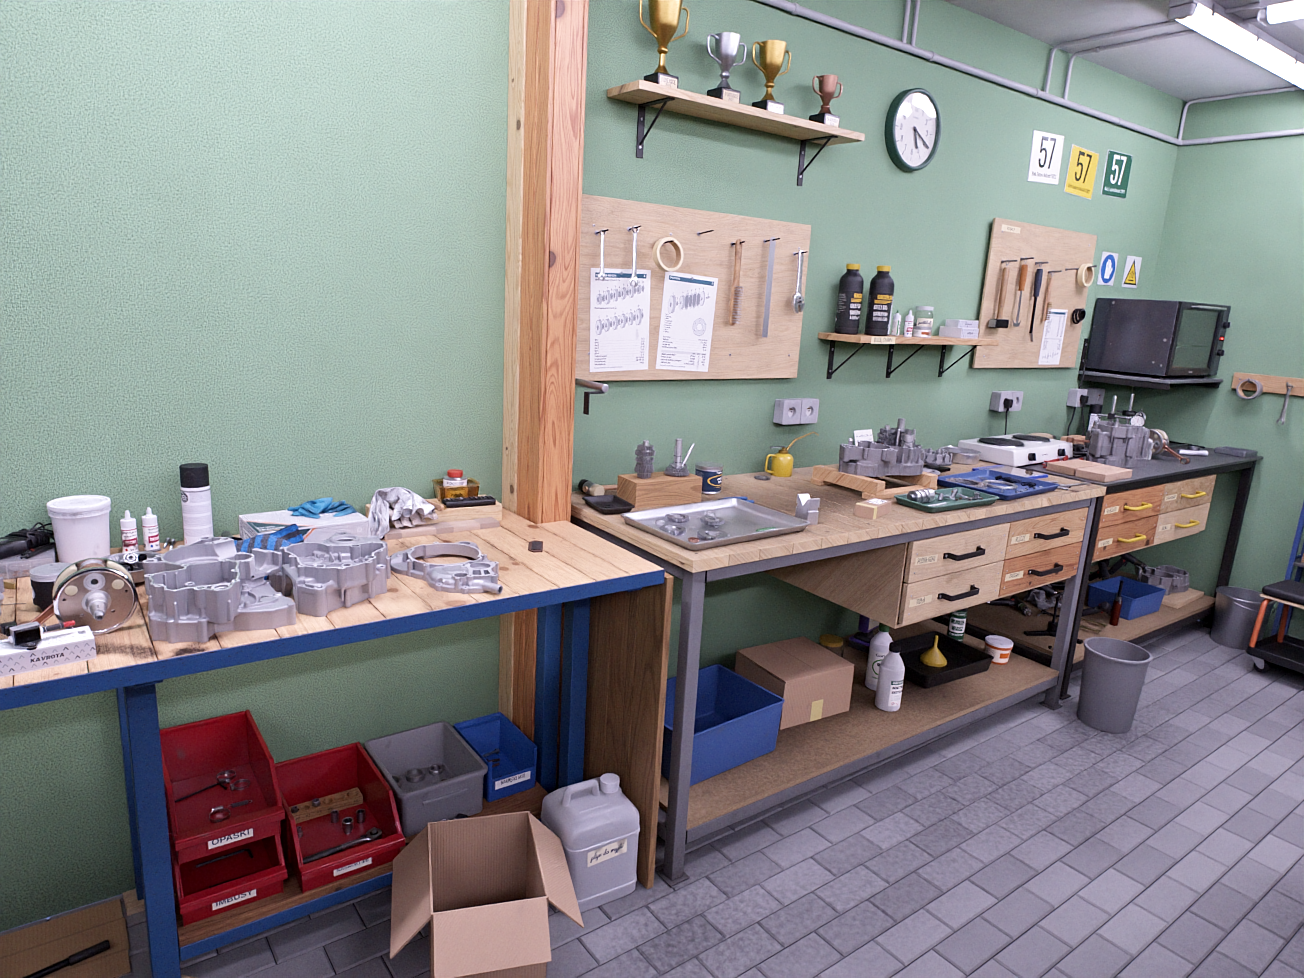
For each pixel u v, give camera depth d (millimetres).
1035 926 2121
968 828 2507
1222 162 4123
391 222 2070
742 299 2749
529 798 2287
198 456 1931
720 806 2270
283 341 1984
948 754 2917
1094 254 4027
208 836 1738
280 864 1868
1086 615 3845
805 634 3371
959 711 2890
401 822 2092
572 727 2231
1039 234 3668
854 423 3263
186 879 1898
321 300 2014
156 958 1717
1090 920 2154
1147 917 2176
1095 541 3276
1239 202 4080
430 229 2130
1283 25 3087
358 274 2051
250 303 1925
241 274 1901
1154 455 3924
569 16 2001
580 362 2439
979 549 2698
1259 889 2311
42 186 1661
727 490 2691
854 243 3044
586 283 2393
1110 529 3321
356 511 2035
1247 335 4103
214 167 1825
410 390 2192
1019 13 3127
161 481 1898
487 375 2310
